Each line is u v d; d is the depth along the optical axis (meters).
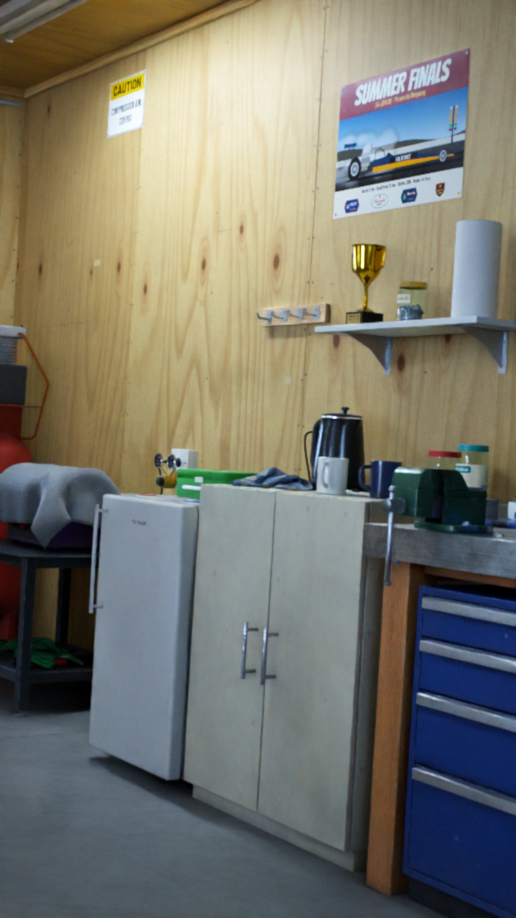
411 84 4.112
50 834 3.523
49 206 6.170
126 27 5.355
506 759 2.910
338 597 3.396
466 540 2.954
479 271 3.623
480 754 2.975
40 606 6.063
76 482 5.144
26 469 5.320
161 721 4.017
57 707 5.171
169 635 4.001
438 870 3.068
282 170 4.657
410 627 3.190
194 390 5.067
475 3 3.897
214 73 5.050
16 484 5.307
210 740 3.850
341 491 3.625
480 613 2.957
